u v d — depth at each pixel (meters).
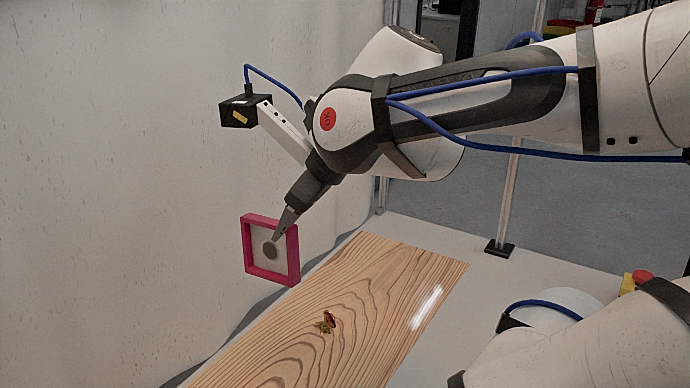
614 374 0.432
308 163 0.731
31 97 0.648
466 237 1.469
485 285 1.280
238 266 1.087
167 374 0.996
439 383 1.009
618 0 8.816
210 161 0.928
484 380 0.482
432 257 1.373
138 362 0.921
